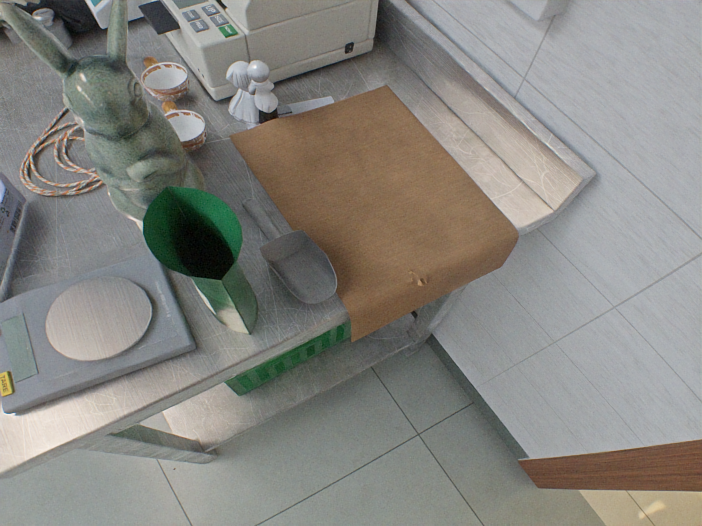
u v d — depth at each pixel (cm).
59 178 62.2
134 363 49.2
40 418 48.4
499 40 61.3
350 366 122.2
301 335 54.7
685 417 66.8
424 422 135.8
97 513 120.4
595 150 57.5
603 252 64.9
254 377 108.6
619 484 90.6
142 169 45.5
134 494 123.2
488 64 65.2
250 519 122.2
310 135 67.6
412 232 61.0
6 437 47.2
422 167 66.0
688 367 61.8
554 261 74.7
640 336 67.0
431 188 64.4
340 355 123.4
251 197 62.4
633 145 52.7
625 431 81.5
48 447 47.1
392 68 74.9
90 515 120.0
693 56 42.0
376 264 58.5
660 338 63.8
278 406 116.8
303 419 134.5
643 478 82.4
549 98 59.3
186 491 124.4
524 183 65.8
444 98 71.3
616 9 45.9
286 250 57.6
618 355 73.2
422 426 135.3
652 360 67.2
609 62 49.8
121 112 39.9
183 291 55.8
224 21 62.2
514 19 57.5
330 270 54.5
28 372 48.1
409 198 63.5
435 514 125.0
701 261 52.5
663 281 58.6
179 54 74.0
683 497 129.0
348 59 75.4
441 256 59.5
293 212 61.5
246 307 48.5
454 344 128.5
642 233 57.8
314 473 128.2
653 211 54.8
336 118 69.4
